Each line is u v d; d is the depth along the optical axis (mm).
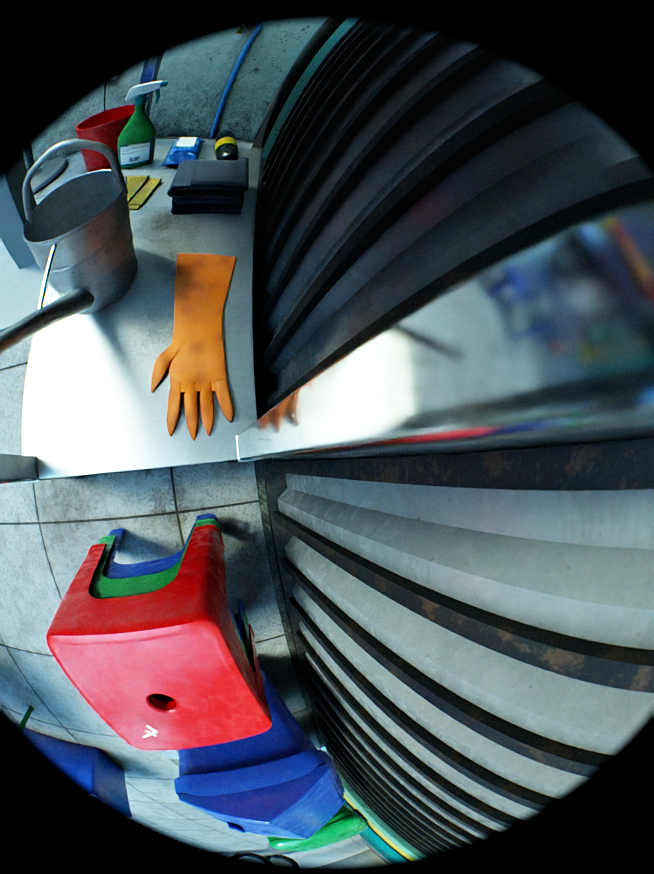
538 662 82
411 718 194
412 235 191
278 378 599
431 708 182
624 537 73
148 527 461
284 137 427
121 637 139
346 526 320
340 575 384
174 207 312
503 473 122
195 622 179
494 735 84
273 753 207
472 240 122
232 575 541
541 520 130
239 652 222
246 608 545
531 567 121
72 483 375
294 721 304
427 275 165
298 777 155
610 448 67
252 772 153
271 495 589
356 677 297
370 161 174
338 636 379
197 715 152
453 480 155
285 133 409
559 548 113
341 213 269
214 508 541
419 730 170
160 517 478
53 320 151
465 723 114
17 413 291
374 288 262
